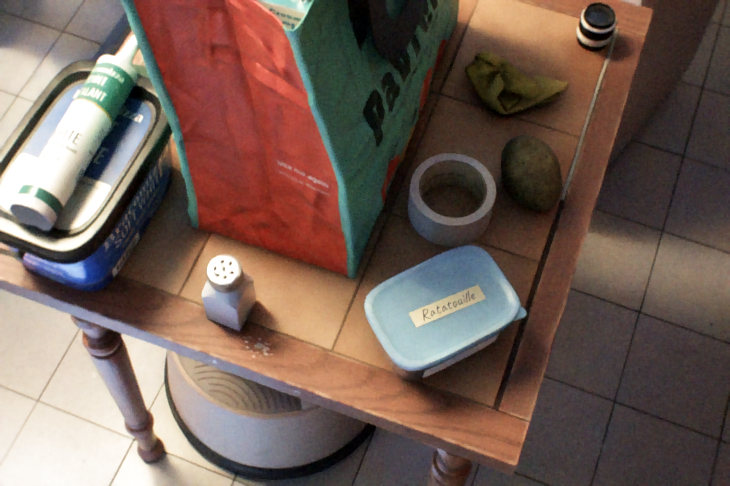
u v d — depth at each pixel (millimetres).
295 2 1125
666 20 1849
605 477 1910
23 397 1965
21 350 2013
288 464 1849
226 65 1049
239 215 1236
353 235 1174
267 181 1167
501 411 1173
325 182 1113
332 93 1020
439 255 1190
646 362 2027
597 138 1365
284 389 1204
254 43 988
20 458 1906
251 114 1095
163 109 1115
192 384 1737
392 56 1128
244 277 1172
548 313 1235
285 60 965
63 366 1998
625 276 2122
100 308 1226
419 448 1931
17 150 1182
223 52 1036
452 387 1186
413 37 1197
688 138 2301
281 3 1124
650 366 2023
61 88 1225
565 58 1433
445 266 1186
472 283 1175
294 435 1766
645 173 2251
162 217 1292
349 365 1196
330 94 1016
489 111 1384
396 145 1226
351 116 1070
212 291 1162
